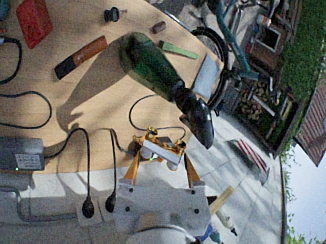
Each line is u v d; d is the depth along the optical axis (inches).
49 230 10.26
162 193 7.07
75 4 8.63
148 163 27.59
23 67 7.97
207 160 38.82
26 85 8.88
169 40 16.16
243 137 81.87
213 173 35.10
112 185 20.07
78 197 15.68
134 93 17.41
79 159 17.22
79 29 10.05
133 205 6.35
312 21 53.54
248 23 77.07
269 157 83.99
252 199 33.16
